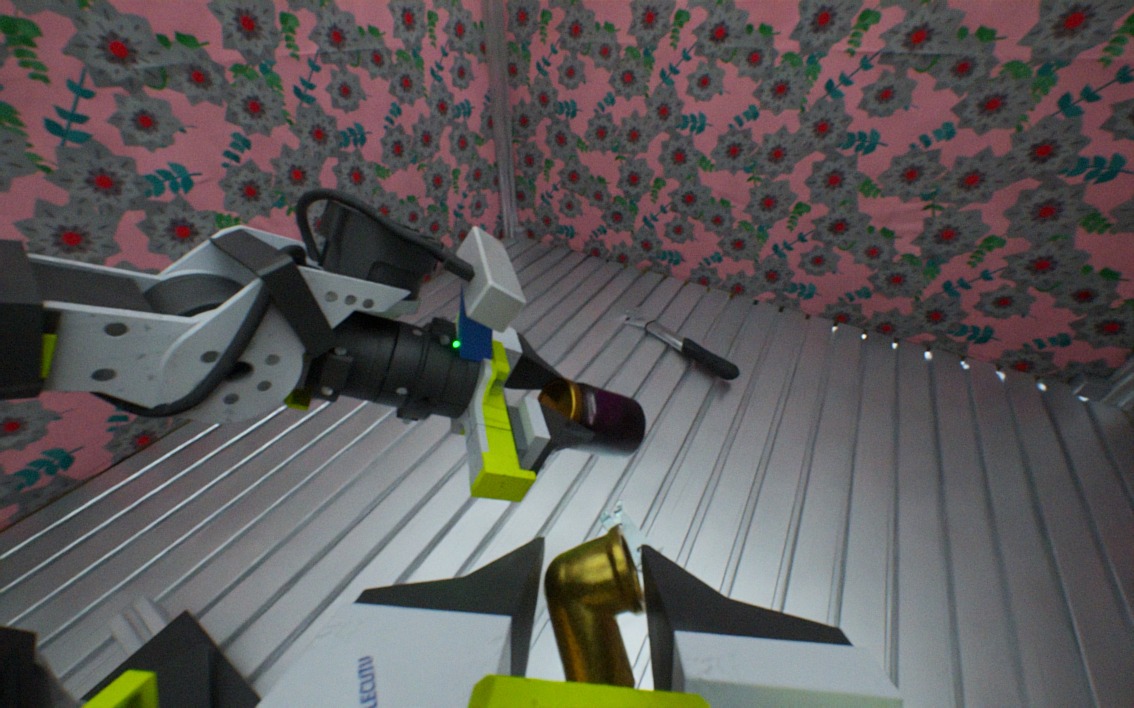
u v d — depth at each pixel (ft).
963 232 2.064
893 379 2.250
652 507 1.682
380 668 0.255
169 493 1.694
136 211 1.609
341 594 1.400
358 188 2.334
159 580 1.437
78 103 1.405
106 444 1.761
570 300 2.793
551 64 2.686
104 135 1.477
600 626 0.427
